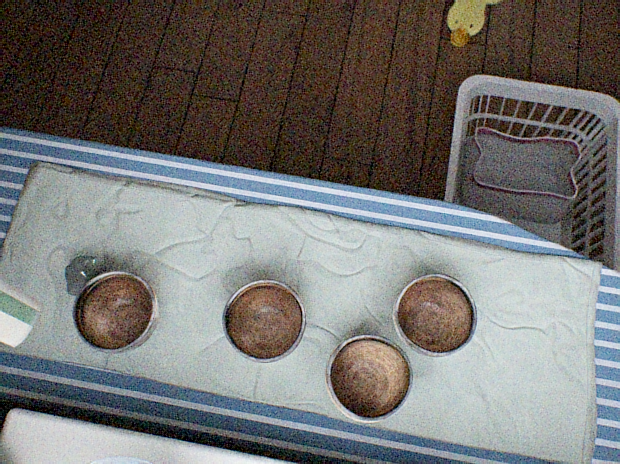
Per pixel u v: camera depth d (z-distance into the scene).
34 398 0.736
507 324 0.764
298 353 0.751
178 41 1.941
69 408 0.733
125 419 0.729
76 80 1.892
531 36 1.950
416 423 0.725
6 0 1.993
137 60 1.917
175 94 1.876
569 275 0.785
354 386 0.727
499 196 1.618
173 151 1.810
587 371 0.744
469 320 0.719
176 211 0.813
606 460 0.713
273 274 0.785
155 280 0.782
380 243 0.798
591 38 1.948
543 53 1.928
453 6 1.888
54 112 1.854
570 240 1.663
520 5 1.990
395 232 0.804
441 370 0.745
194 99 1.870
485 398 0.734
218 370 0.745
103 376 0.744
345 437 0.721
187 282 0.782
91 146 0.849
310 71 1.904
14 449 0.630
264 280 0.713
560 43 1.941
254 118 1.848
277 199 0.823
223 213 0.812
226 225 0.807
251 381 0.741
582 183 1.666
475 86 1.589
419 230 0.809
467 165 1.697
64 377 0.744
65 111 1.855
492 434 0.721
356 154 1.808
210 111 1.856
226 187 0.829
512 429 0.722
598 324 0.767
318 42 1.941
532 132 1.834
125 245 0.798
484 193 1.758
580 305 0.771
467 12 1.859
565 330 0.761
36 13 1.976
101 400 0.735
